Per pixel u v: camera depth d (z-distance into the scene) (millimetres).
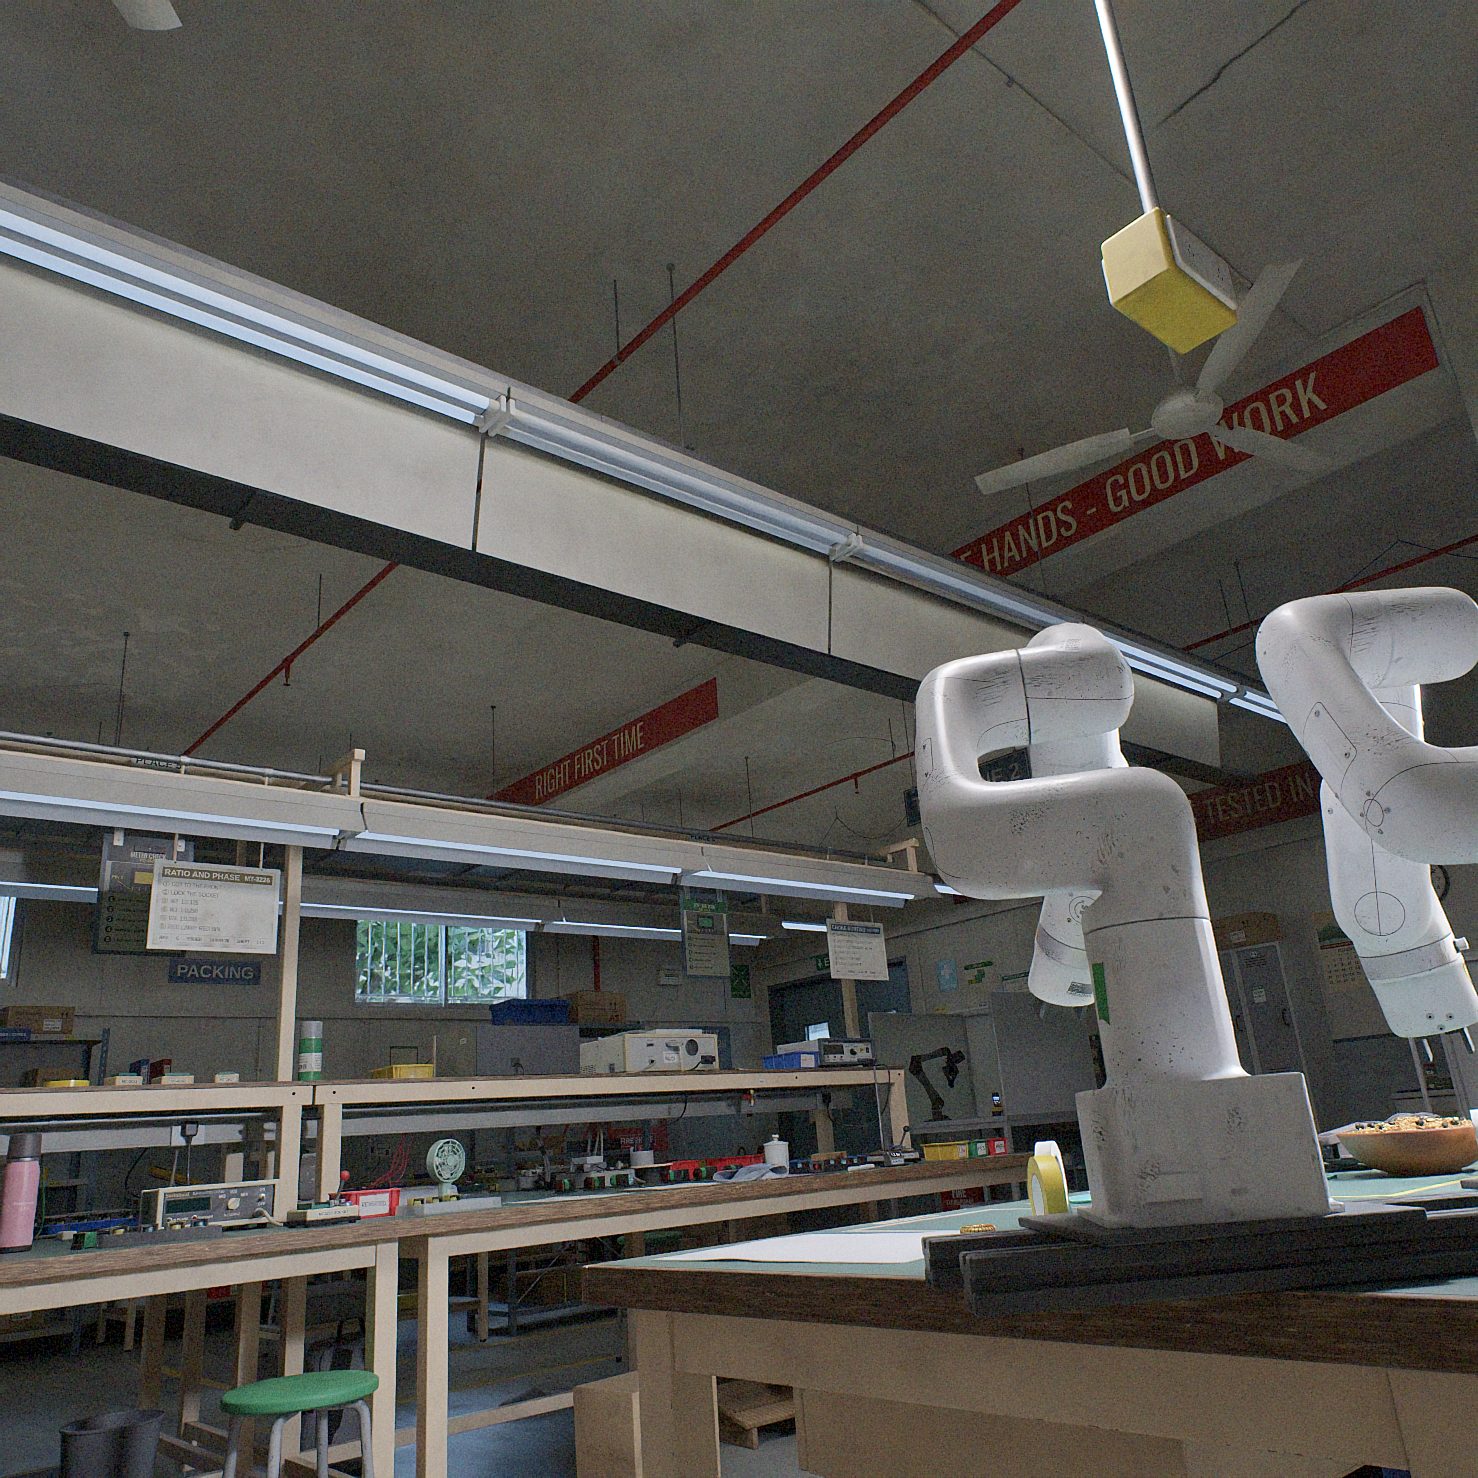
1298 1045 7067
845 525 3663
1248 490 4437
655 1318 1070
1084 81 3050
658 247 3495
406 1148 8761
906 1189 3647
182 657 5933
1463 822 768
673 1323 1058
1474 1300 563
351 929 8979
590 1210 2850
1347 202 3534
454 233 3382
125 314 2449
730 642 5092
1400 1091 6565
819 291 3729
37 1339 6979
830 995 10930
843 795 9234
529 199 3284
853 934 4608
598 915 4693
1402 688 1010
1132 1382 726
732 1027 11140
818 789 7989
